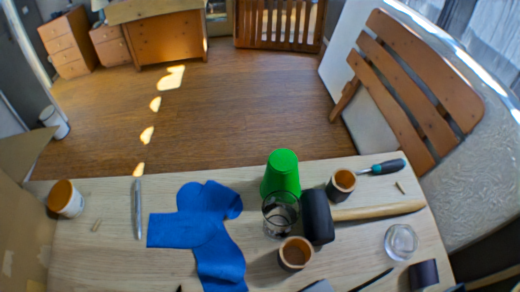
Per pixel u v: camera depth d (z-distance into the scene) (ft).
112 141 4.865
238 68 6.692
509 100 1.729
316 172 1.586
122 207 1.372
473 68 1.995
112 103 5.760
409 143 2.942
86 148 4.717
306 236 1.201
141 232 1.262
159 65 6.936
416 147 2.807
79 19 5.619
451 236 2.240
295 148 4.811
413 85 2.857
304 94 5.948
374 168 1.534
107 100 5.860
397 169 1.547
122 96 5.944
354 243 1.264
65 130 4.935
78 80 6.743
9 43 2.836
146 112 5.480
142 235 1.265
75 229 1.228
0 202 0.705
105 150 4.691
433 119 2.520
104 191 1.437
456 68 2.226
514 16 1.161
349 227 1.331
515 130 1.445
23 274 0.756
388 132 3.708
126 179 1.511
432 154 2.730
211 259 1.195
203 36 6.188
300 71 6.654
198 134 5.015
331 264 1.190
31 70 3.659
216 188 1.441
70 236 1.190
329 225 1.178
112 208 1.361
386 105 3.438
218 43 7.814
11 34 2.703
